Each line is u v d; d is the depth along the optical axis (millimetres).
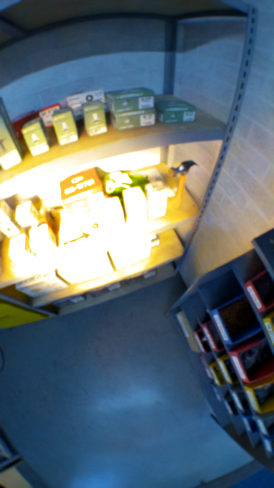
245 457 488
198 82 506
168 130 392
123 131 390
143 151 906
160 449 745
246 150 482
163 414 980
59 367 1184
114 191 853
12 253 585
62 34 251
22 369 1111
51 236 677
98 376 1173
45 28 190
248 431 396
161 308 1502
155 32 346
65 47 310
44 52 291
